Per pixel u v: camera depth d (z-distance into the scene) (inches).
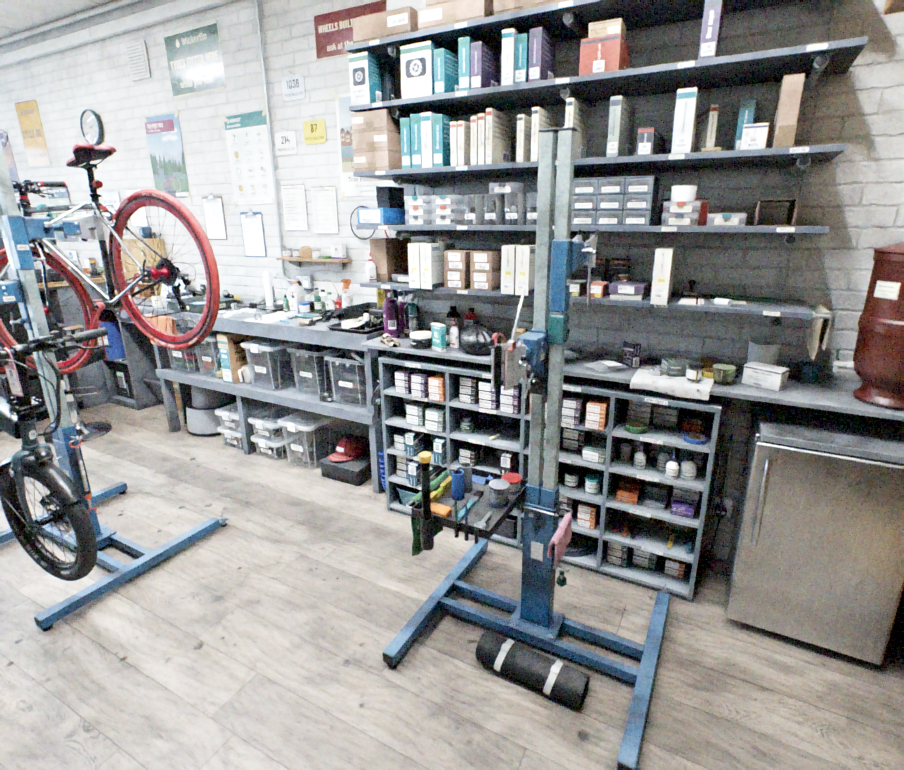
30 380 157.45
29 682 69.36
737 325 82.38
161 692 67.71
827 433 68.94
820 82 68.86
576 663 71.98
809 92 70.81
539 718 63.99
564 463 99.84
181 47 141.96
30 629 78.36
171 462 132.71
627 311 90.06
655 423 84.63
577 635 75.49
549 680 65.69
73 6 151.94
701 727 62.78
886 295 62.96
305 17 121.29
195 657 73.13
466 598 84.62
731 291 81.56
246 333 123.33
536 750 60.11
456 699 66.60
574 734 61.97
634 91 77.41
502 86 76.96
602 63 70.15
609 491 87.39
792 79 61.04
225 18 132.39
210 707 65.58
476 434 97.40
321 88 124.20
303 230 138.35
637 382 77.68
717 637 76.33
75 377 168.37
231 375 131.61
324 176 130.49
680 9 71.06
